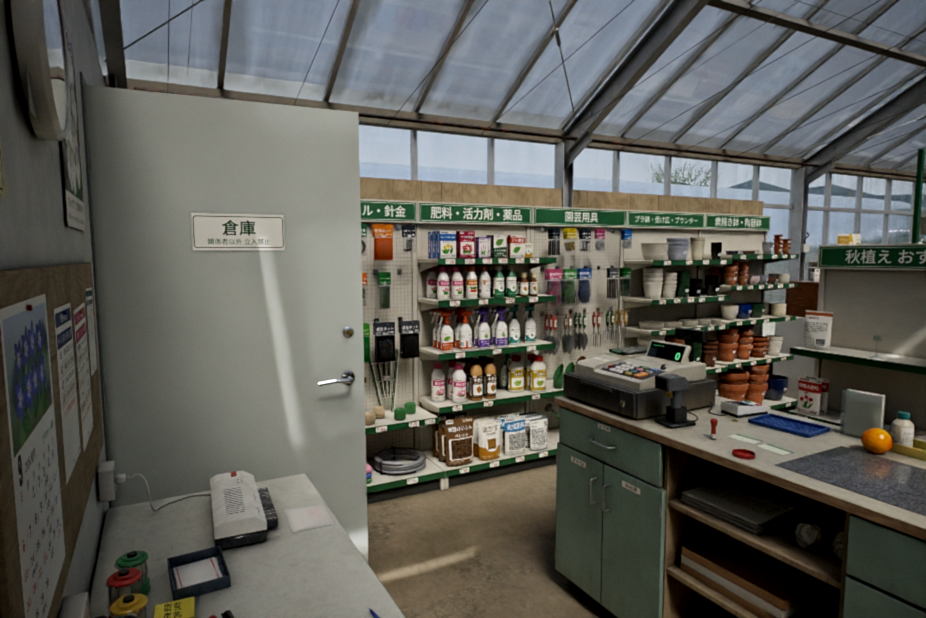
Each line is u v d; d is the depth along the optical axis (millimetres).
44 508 788
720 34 3878
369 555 2807
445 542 2930
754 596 1723
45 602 761
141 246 1838
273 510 1595
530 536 2988
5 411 622
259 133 1956
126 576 1169
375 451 3781
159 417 1903
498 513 3254
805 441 1860
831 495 1455
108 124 1772
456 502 3402
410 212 3715
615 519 2165
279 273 2023
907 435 1747
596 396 2257
